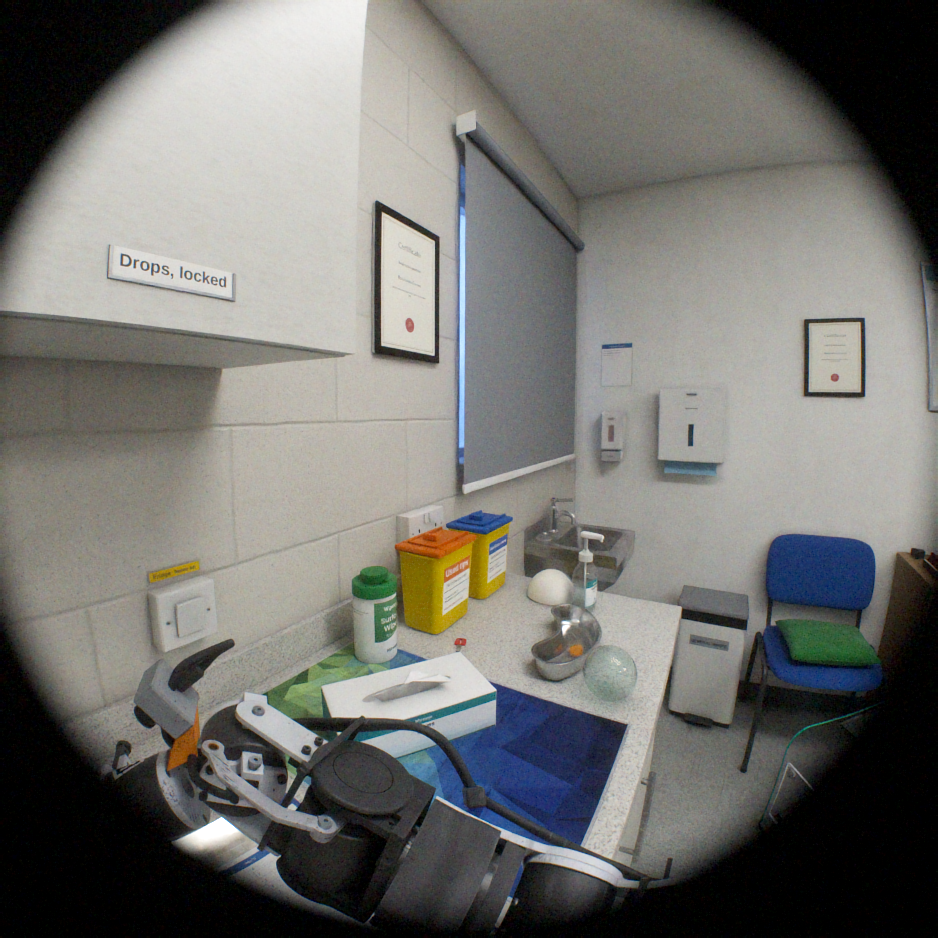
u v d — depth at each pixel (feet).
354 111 1.580
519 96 4.736
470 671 2.155
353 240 1.622
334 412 2.820
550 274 5.842
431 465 3.787
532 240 5.271
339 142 1.529
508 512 5.210
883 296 5.129
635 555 7.113
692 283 6.475
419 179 3.498
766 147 5.294
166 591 1.846
